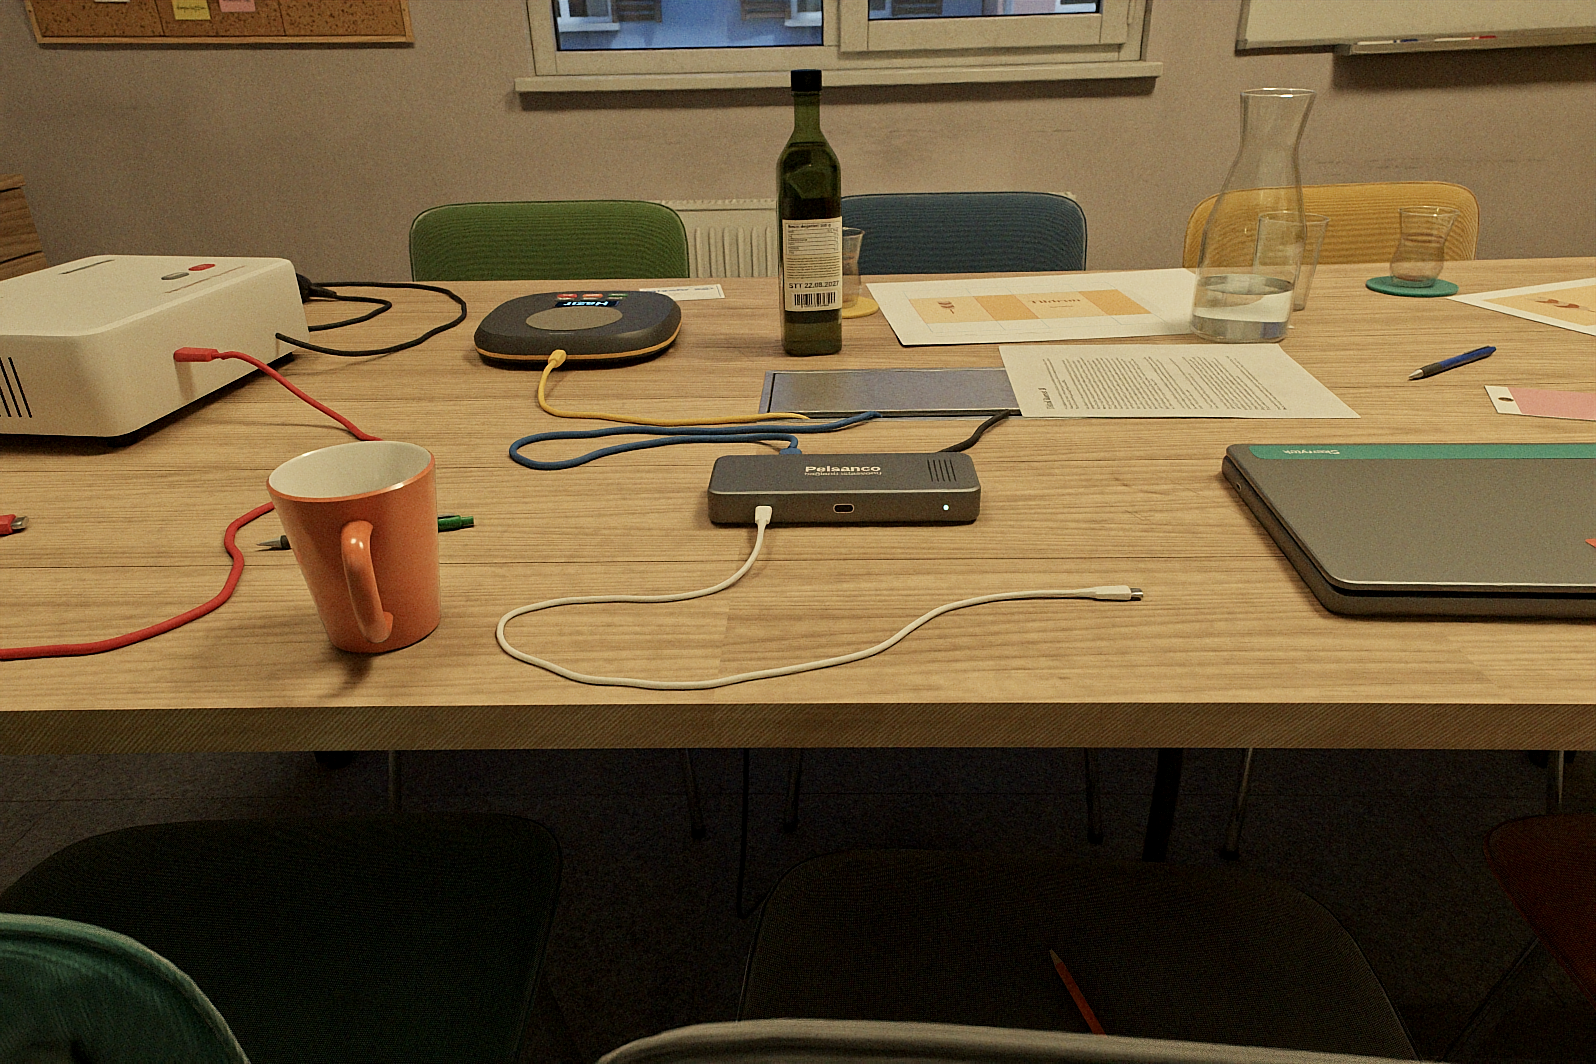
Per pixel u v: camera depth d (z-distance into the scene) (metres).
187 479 0.860
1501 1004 0.909
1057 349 1.125
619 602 0.665
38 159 2.642
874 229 1.642
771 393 1.041
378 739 0.580
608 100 2.546
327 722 0.577
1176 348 1.117
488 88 2.542
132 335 0.907
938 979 0.752
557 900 0.852
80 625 0.656
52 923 0.357
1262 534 0.729
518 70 2.524
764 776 1.679
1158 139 2.552
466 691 0.581
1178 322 1.207
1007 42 2.493
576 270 1.657
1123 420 0.934
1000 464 0.851
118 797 1.679
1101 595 0.651
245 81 2.553
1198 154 2.564
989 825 1.569
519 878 0.856
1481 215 2.609
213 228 2.698
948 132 2.556
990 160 2.580
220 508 0.808
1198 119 2.532
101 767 1.747
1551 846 0.866
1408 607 0.624
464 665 0.605
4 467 0.891
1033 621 0.633
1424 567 0.634
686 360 1.126
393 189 2.645
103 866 0.878
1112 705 0.559
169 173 2.645
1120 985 0.746
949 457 0.797
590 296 1.238
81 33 2.510
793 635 0.625
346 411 1.001
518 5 2.467
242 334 1.044
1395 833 1.542
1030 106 2.528
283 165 2.629
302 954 0.790
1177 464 0.842
